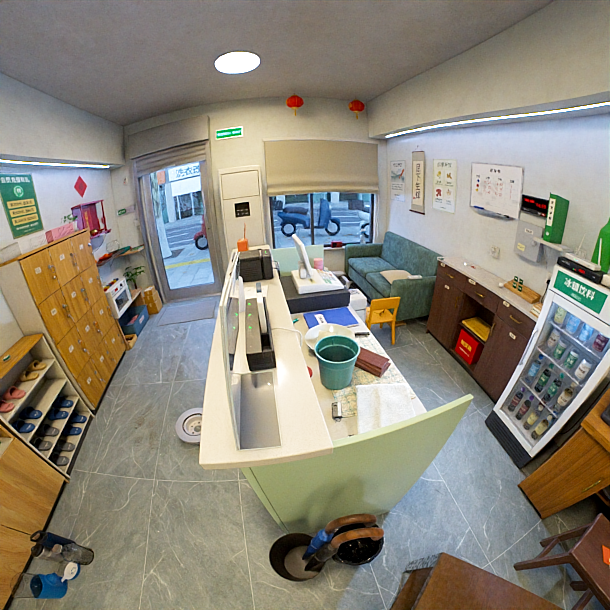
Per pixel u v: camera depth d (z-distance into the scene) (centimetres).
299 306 142.2
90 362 157.2
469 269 181.6
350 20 82.5
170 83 140.4
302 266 147.0
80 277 153.4
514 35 56.6
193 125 218.5
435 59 112.3
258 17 77.8
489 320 185.9
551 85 54.9
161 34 73.2
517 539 62.7
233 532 92.0
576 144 67.5
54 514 69.6
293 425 46.9
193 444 144.1
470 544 70.2
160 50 88.1
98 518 78.3
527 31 50.0
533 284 131.9
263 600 59.0
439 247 246.3
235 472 128.1
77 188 164.9
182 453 136.3
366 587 63.3
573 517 58.5
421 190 250.3
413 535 84.4
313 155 284.9
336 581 67.8
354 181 309.4
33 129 77.1
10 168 78.9
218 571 70.0
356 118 267.7
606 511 52.2
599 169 60.4
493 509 82.9
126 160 227.7
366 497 71.2
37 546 44.8
